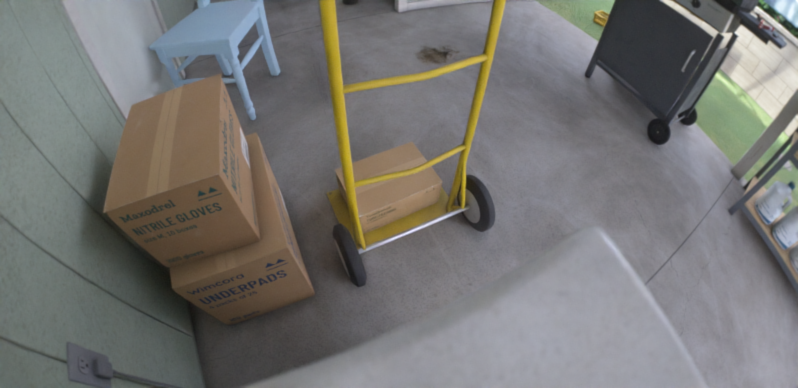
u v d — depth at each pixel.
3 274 0.245
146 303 0.661
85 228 0.507
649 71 1.360
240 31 1.204
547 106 1.583
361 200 1.051
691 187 1.278
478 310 0.142
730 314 0.858
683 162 1.386
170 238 0.584
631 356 0.122
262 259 0.699
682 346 0.122
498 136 1.427
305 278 0.863
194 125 0.592
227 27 1.144
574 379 0.119
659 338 0.125
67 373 0.302
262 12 1.369
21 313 0.257
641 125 1.549
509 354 0.128
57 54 0.478
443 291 0.997
